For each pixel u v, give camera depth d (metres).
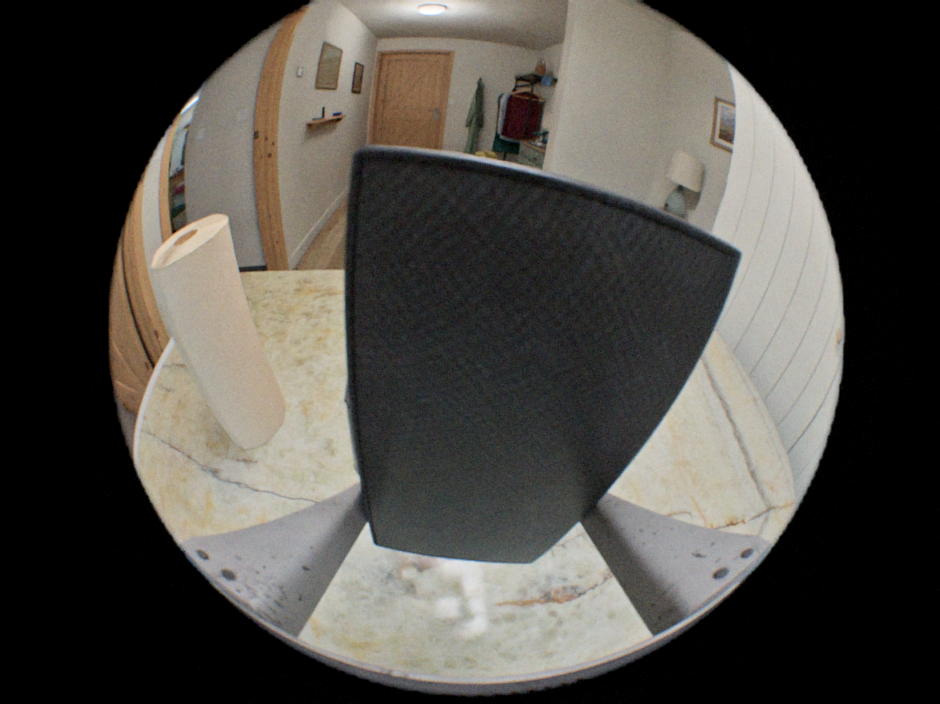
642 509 0.078
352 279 0.052
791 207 0.408
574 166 1.684
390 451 0.073
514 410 0.063
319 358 0.480
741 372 0.582
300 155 1.816
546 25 2.012
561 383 0.059
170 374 0.373
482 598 0.245
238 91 1.025
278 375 0.438
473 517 0.088
